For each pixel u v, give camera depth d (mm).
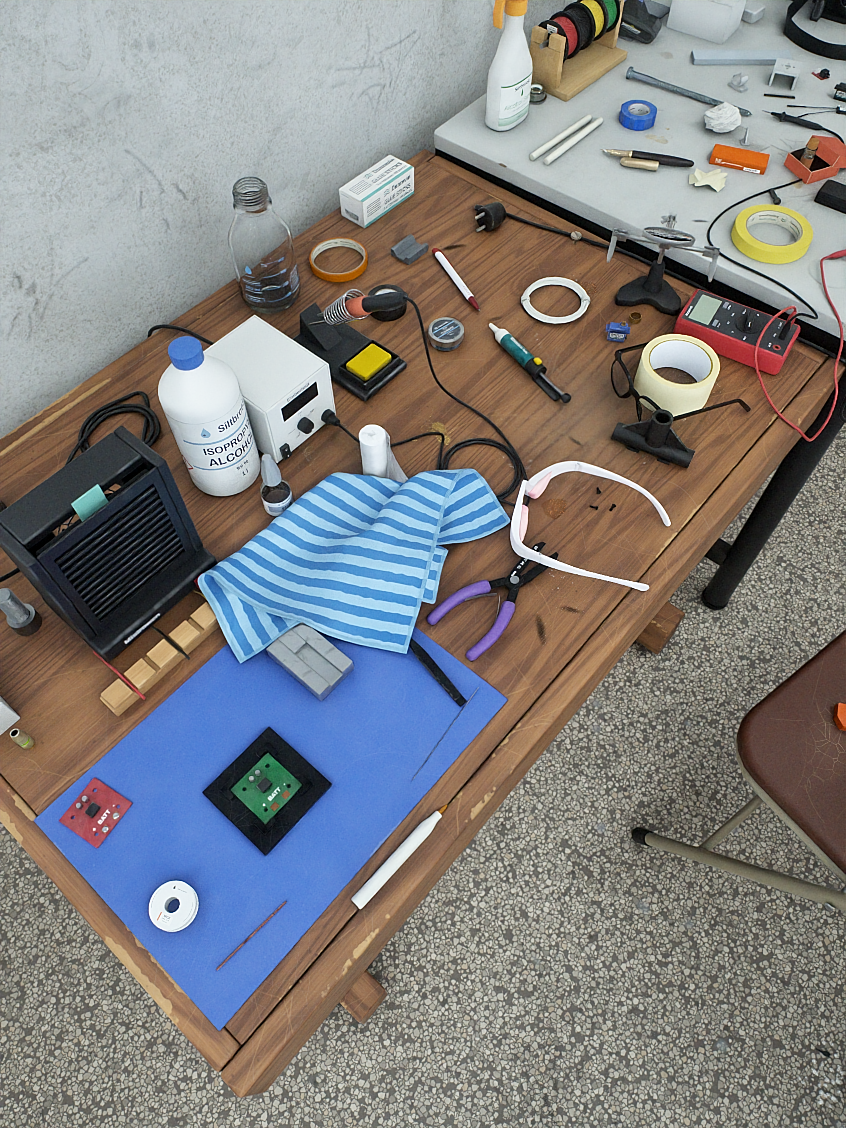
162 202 1106
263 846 765
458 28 1356
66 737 830
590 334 1124
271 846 765
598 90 1383
